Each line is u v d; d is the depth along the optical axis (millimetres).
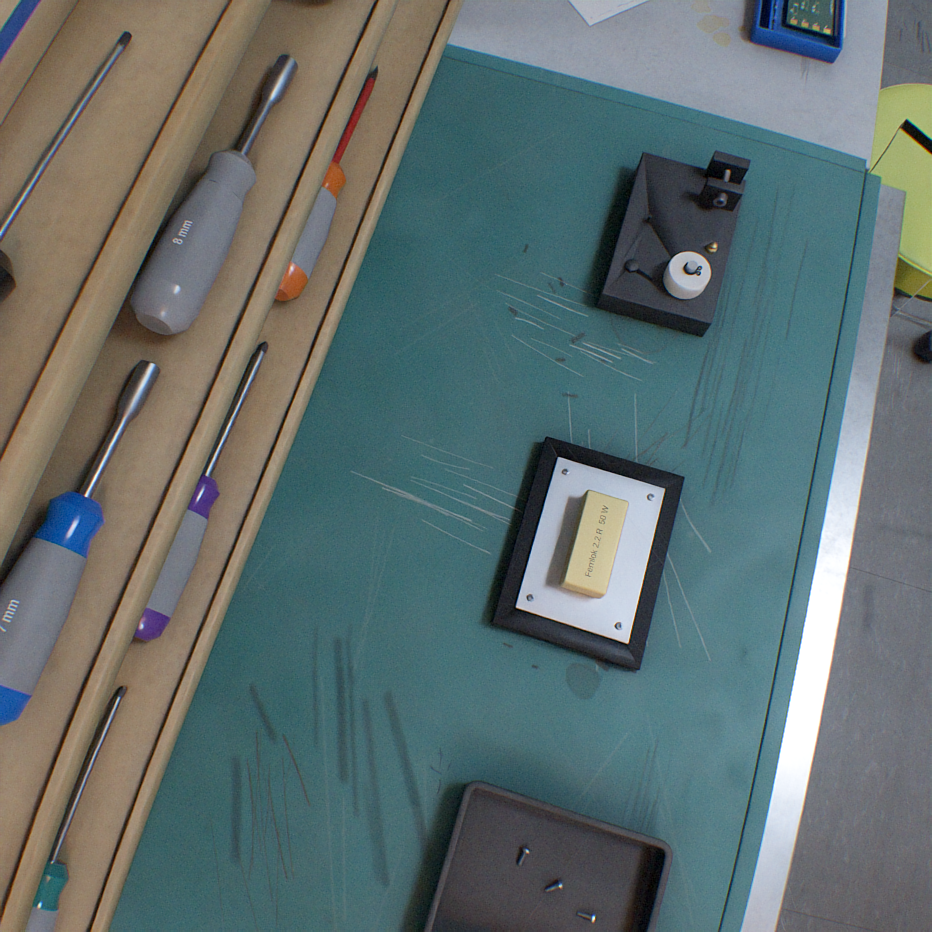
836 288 703
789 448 661
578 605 605
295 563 628
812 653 622
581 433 662
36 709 356
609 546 597
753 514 645
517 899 561
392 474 649
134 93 294
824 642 625
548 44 835
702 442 661
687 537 638
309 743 591
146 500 384
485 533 637
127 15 305
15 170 284
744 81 826
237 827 574
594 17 845
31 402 254
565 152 738
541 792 584
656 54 834
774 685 613
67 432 393
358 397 668
